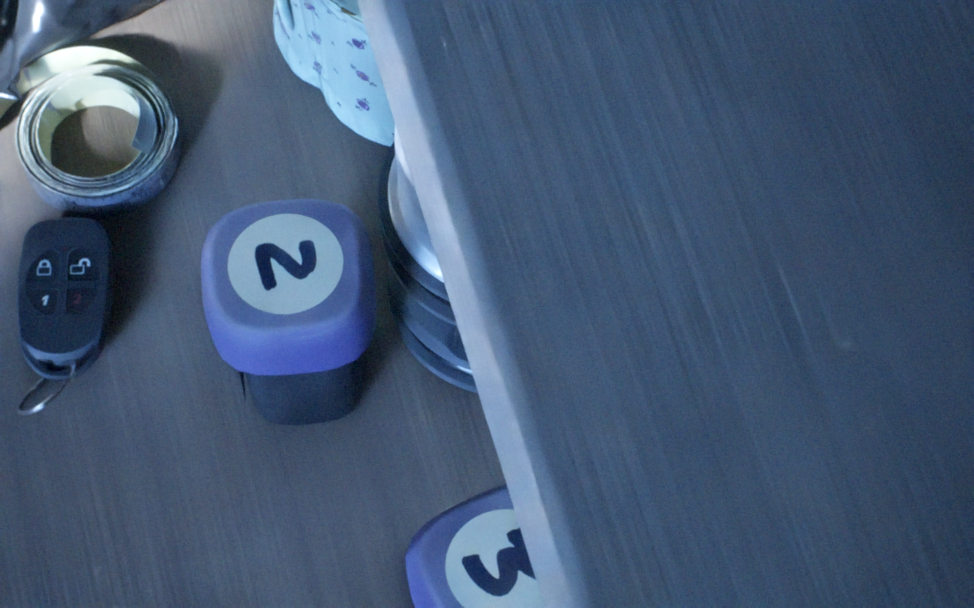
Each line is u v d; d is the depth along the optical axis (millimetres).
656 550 319
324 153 880
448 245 358
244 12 910
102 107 890
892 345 334
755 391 330
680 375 332
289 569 804
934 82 354
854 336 334
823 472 325
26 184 875
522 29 359
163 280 856
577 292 338
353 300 753
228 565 805
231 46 903
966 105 352
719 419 329
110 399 834
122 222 867
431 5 361
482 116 352
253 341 751
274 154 880
